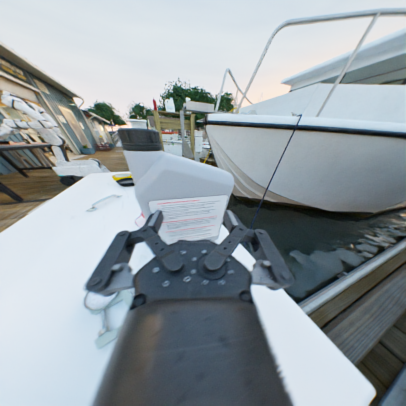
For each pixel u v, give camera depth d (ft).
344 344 1.395
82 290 0.588
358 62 4.627
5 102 3.826
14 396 0.345
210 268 0.253
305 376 0.386
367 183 4.003
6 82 9.861
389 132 2.629
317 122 2.801
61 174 5.596
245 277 0.261
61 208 1.255
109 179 2.175
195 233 0.761
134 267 0.699
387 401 1.104
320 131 2.869
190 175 0.456
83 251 0.789
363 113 2.975
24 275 0.644
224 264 0.287
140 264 0.717
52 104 14.122
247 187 5.360
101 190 1.711
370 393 0.364
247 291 0.242
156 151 0.412
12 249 0.789
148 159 0.405
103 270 0.264
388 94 2.723
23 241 0.851
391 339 1.571
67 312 0.513
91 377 0.375
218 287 0.242
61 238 0.885
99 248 0.813
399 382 1.195
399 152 3.023
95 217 1.128
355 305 1.840
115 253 0.304
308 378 0.383
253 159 4.065
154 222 0.425
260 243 0.346
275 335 0.467
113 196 1.449
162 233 0.680
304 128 2.885
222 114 3.321
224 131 3.581
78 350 0.422
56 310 0.518
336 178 4.012
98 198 1.483
